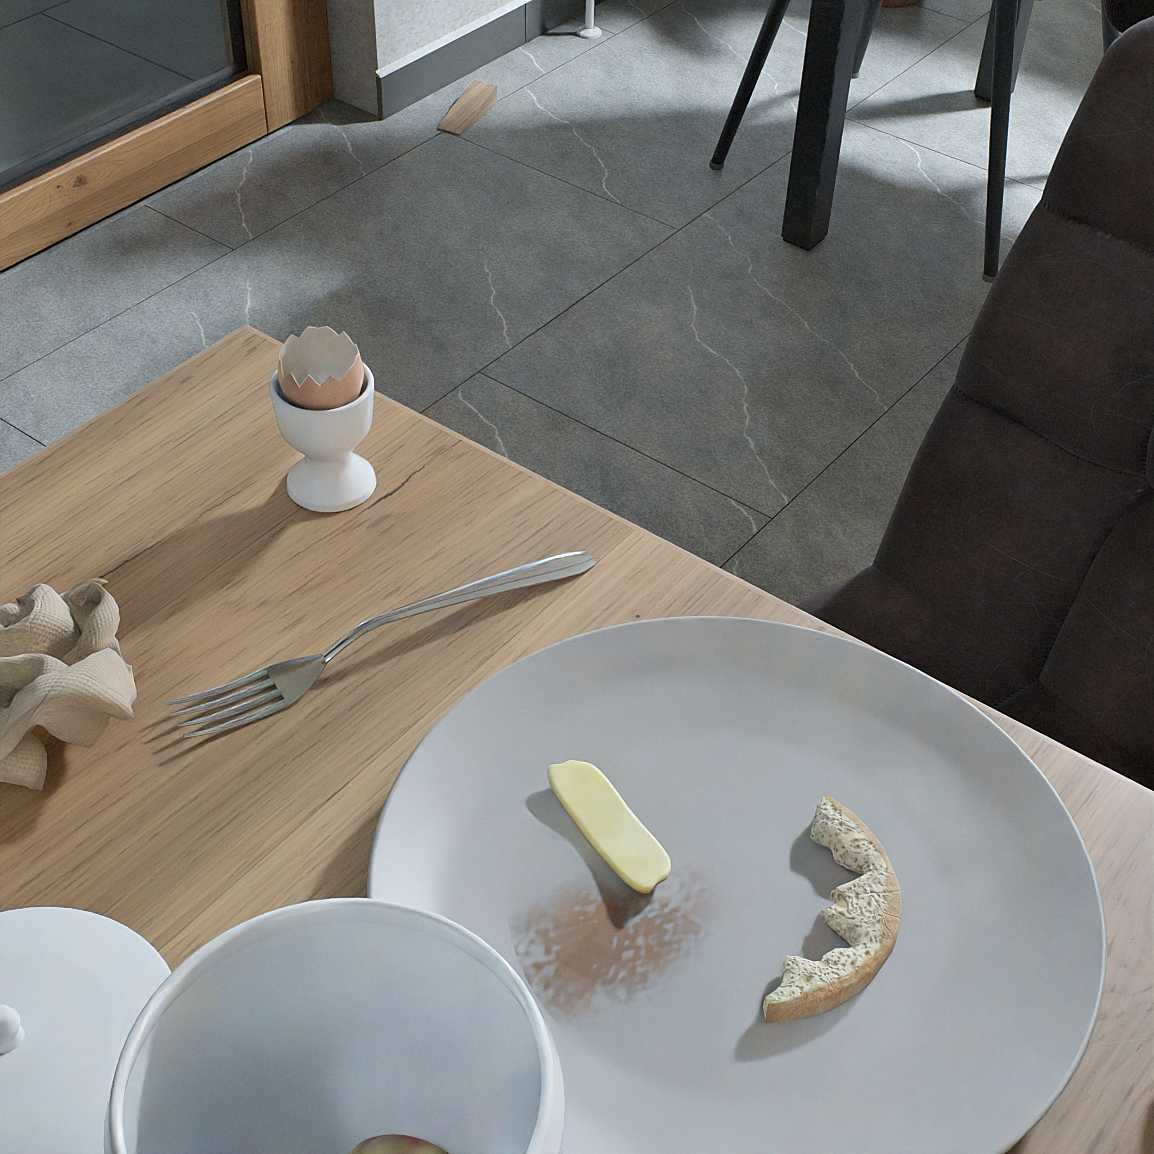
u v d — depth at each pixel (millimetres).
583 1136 541
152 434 826
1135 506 1038
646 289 2278
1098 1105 571
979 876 628
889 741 675
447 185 2467
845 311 2253
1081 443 1036
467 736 660
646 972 595
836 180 2510
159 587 746
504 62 2764
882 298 2278
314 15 2538
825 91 2194
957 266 2343
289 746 680
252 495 794
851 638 735
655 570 764
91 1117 545
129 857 637
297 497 788
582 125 2613
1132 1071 581
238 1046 495
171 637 724
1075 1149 559
